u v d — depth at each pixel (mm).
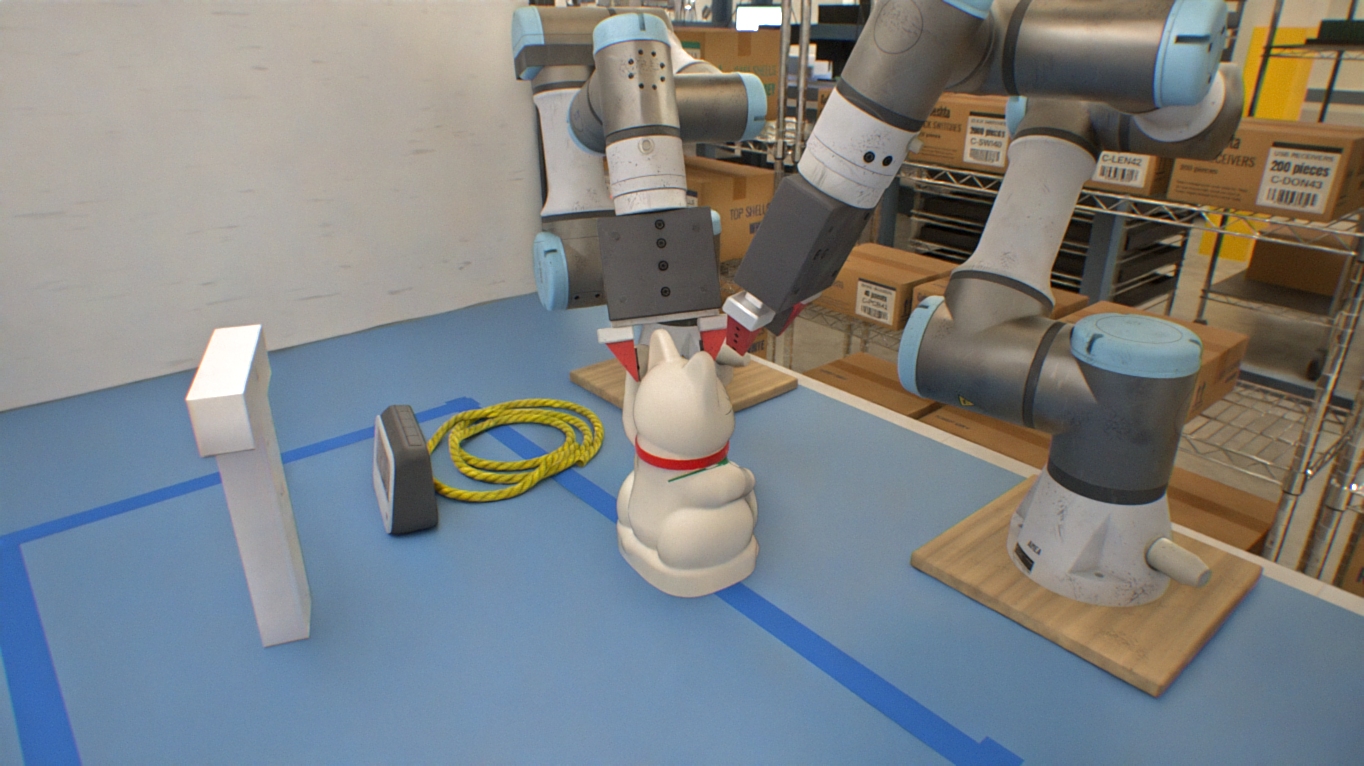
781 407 1029
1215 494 1751
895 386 2248
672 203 684
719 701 589
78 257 1008
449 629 656
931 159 1850
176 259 1078
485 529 783
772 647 640
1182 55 489
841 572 726
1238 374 1875
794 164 2120
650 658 628
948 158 1817
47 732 560
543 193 1385
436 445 934
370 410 1014
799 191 551
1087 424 642
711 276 695
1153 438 626
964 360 692
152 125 1019
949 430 2013
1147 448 629
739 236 2611
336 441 940
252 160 1100
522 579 715
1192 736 563
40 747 549
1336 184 1313
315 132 1141
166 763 538
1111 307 1845
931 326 713
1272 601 694
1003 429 2019
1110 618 651
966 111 1757
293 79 1103
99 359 1054
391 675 611
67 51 945
